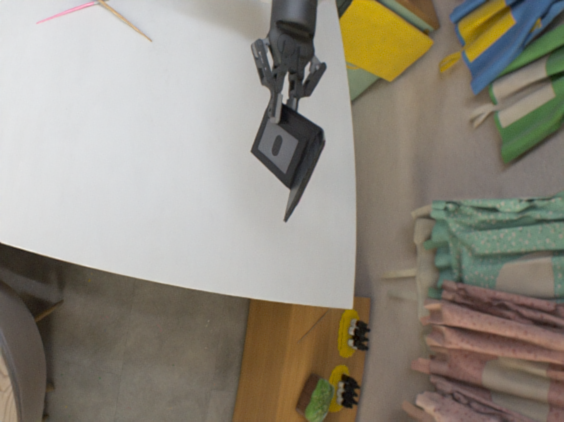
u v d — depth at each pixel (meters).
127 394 1.238
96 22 0.642
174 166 0.577
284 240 0.553
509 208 0.351
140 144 0.584
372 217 1.036
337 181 0.581
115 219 0.553
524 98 0.326
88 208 0.556
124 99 0.603
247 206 0.565
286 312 0.973
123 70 0.617
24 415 0.596
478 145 0.523
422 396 0.494
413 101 0.829
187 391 1.246
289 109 0.391
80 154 0.577
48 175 0.567
